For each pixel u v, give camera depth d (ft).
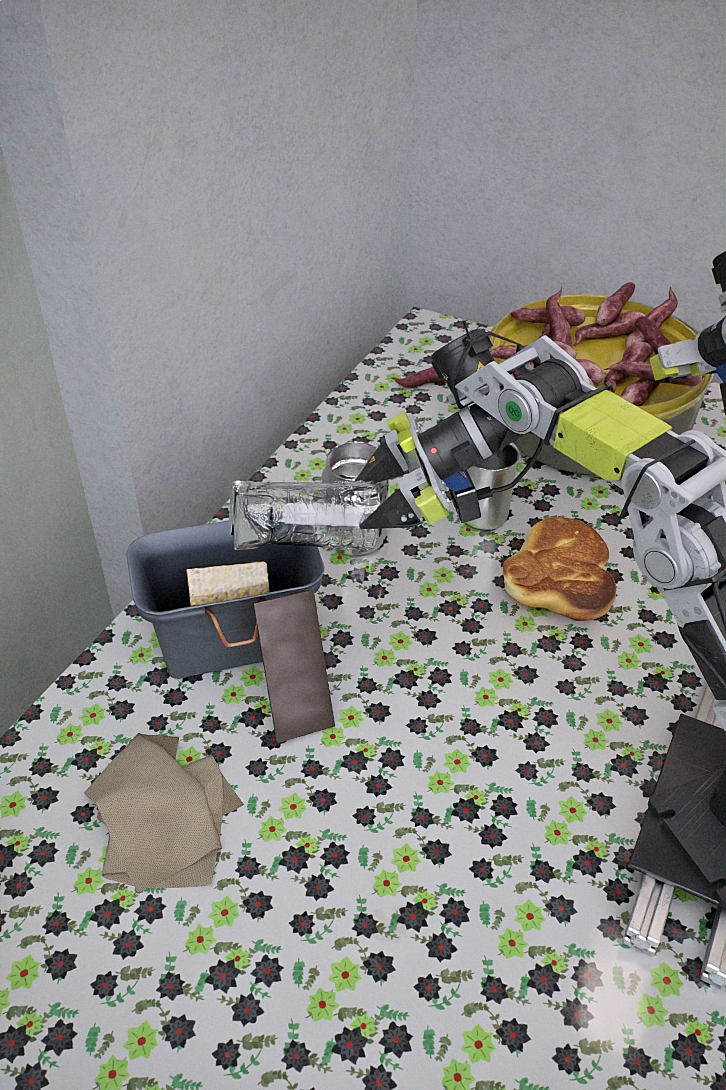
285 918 3.171
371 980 3.029
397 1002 2.982
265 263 4.946
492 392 3.162
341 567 4.354
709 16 4.818
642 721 3.749
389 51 5.351
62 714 3.758
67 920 3.165
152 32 3.740
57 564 4.809
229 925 3.153
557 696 3.833
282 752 3.635
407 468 3.617
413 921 3.165
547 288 6.068
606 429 2.956
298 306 5.380
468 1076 2.834
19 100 3.536
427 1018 2.949
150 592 3.815
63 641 5.060
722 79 4.948
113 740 3.672
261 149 4.599
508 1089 2.811
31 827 3.407
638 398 4.413
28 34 3.346
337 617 4.133
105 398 4.298
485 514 4.451
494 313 6.352
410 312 5.986
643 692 3.851
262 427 5.467
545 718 3.755
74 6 3.380
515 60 5.370
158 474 4.723
